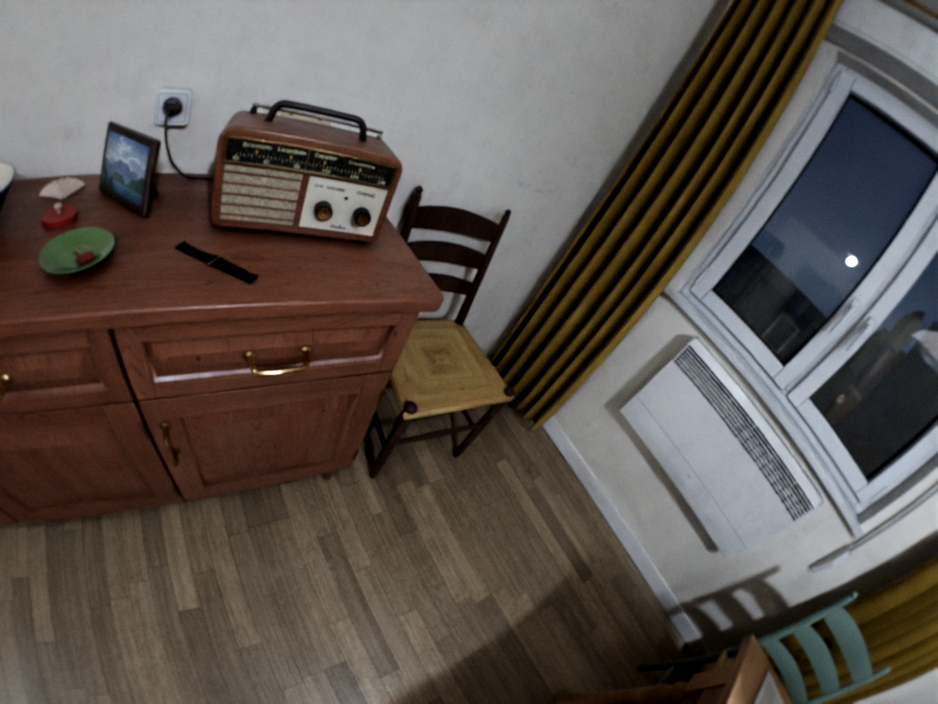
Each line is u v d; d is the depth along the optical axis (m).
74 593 0.496
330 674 0.709
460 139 0.897
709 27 0.826
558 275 1.523
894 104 0.412
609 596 1.217
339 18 0.520
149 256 0.395
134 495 0.602
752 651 0.429
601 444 1.561
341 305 0.513
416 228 1.077
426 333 1.247
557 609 1.109
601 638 1.058
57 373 0.314
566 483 1.607
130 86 0.400
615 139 1.145
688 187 0.966
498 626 0.996
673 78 0.993
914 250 0.500
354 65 0.618
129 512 0.748
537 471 1.592
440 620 0.952
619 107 1.025
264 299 0.442
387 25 0.573
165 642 0.564
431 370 1.125
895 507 0.521
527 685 0.855
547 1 0.639
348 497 1.149
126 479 0.543
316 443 0.816
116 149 0.391
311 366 0.603
